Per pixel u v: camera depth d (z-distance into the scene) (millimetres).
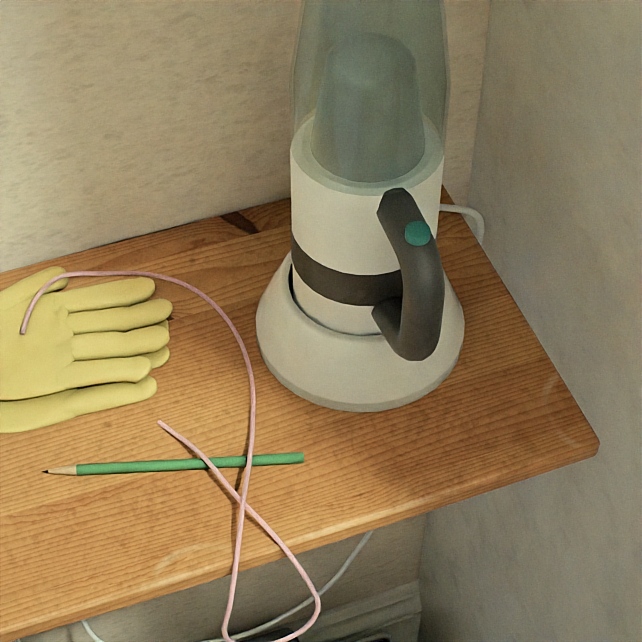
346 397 861
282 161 981
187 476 838
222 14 858
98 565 793
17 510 819
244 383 888
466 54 966
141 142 917
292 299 866
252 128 945
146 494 828
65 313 909
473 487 836
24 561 794
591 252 888
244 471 840
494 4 929
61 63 840
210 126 929
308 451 851
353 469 842
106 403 871
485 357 904
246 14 866
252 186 990
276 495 828
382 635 1425
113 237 976
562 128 879
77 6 812
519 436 859
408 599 1610
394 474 839
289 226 987
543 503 1107
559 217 923
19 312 911
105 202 947
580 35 815
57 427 863
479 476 838
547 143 909
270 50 897
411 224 738
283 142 967
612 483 955
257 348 909
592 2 787
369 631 1614
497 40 942
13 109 853
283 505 823
